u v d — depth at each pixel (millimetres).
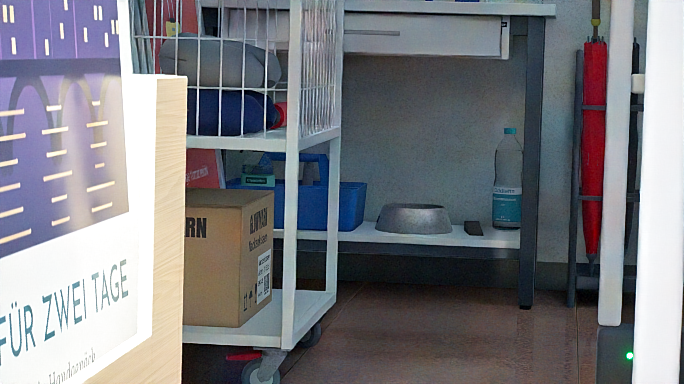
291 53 3215
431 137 4923
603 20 4833
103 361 918
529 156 4477
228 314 3343
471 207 4924
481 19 4473
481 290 4852
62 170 909
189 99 3301
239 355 3282
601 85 4535
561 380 3563
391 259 4954
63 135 913
